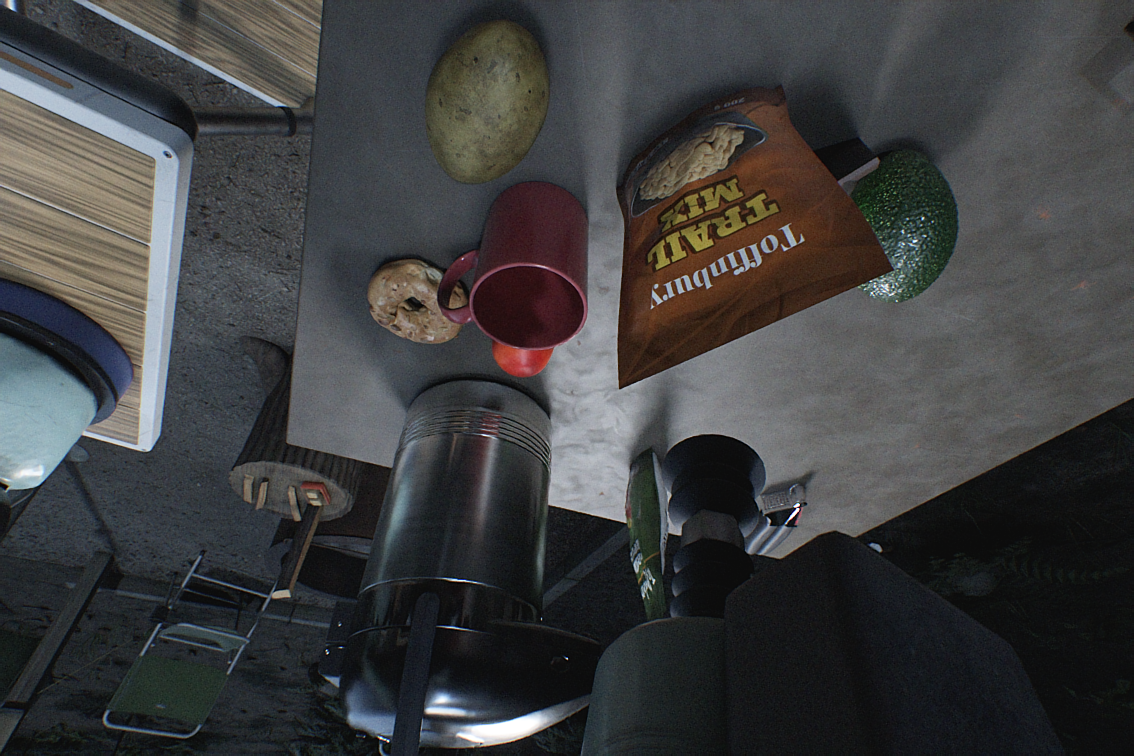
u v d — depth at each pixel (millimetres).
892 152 377
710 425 638
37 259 463
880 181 366
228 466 2650
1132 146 378
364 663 418
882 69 348
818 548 69
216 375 2131
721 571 106
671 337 293
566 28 338
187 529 3215
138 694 3245
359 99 376
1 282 477
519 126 319
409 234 457
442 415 551
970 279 468
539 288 455
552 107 374
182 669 3384
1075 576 2269
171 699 3339
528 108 317
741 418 626
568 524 2966
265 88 1169
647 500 641
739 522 125
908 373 559
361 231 456
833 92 360
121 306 500
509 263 354
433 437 537
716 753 68
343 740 5494
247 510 2997
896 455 669
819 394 589
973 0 319
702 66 351
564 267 362
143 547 3445
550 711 429
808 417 620
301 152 1428
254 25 1079
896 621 61
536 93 316
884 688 53
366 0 331
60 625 3243
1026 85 352
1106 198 407
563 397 611
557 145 394
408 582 445
